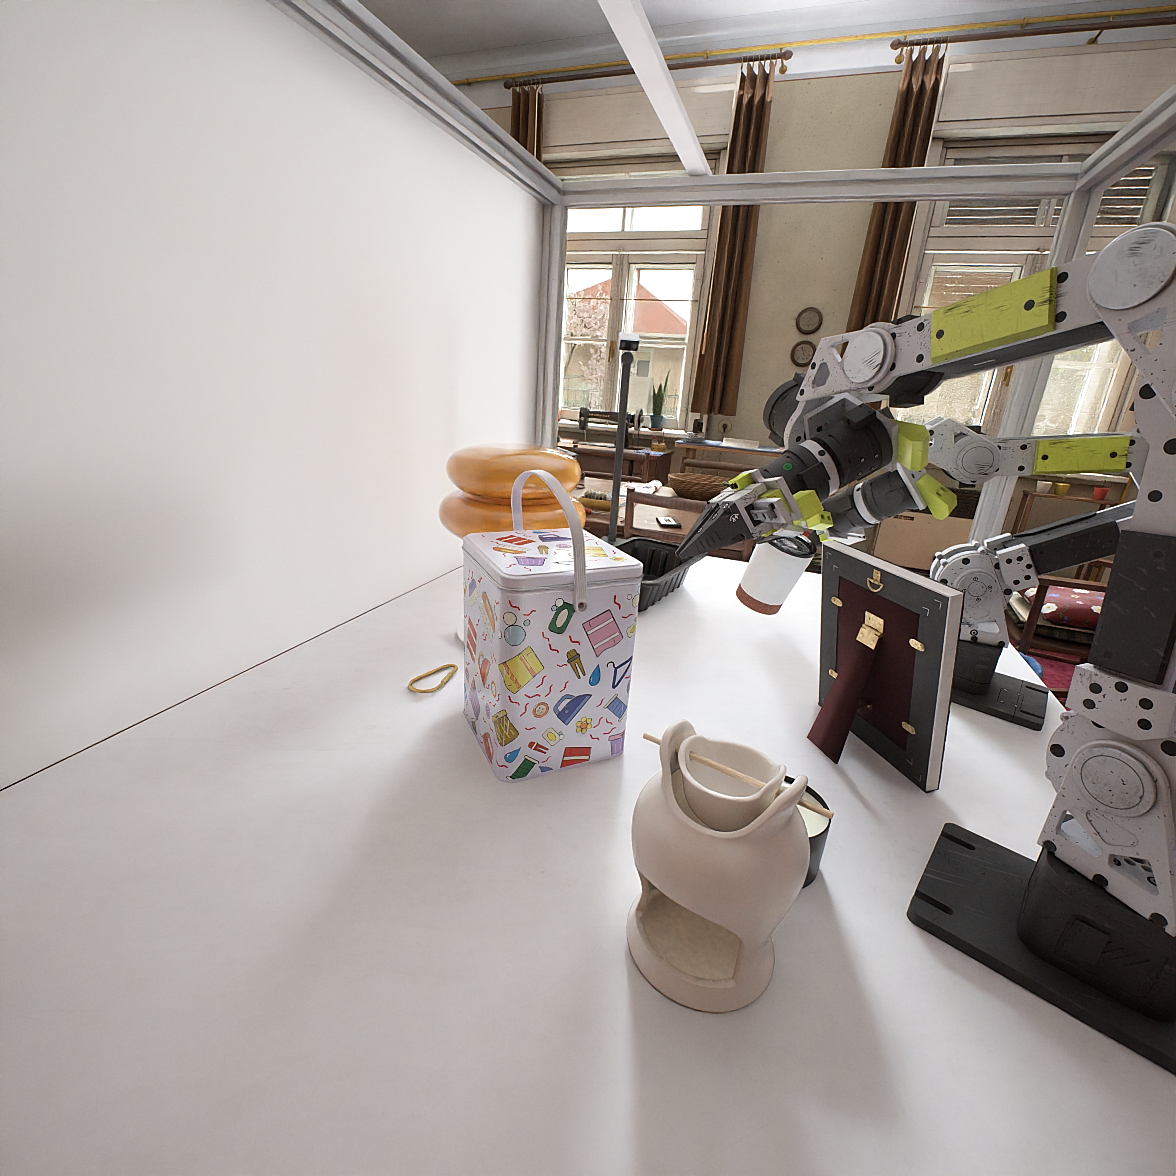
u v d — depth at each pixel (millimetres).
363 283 747
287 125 605
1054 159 3052
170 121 499
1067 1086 311
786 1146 279
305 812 470
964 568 703
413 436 901
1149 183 3040
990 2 2805
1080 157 3013
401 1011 328
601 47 3457
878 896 428
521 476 546
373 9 3288
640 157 3599
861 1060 319
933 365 437
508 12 3241
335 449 752
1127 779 332
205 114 526
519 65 3653
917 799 538
